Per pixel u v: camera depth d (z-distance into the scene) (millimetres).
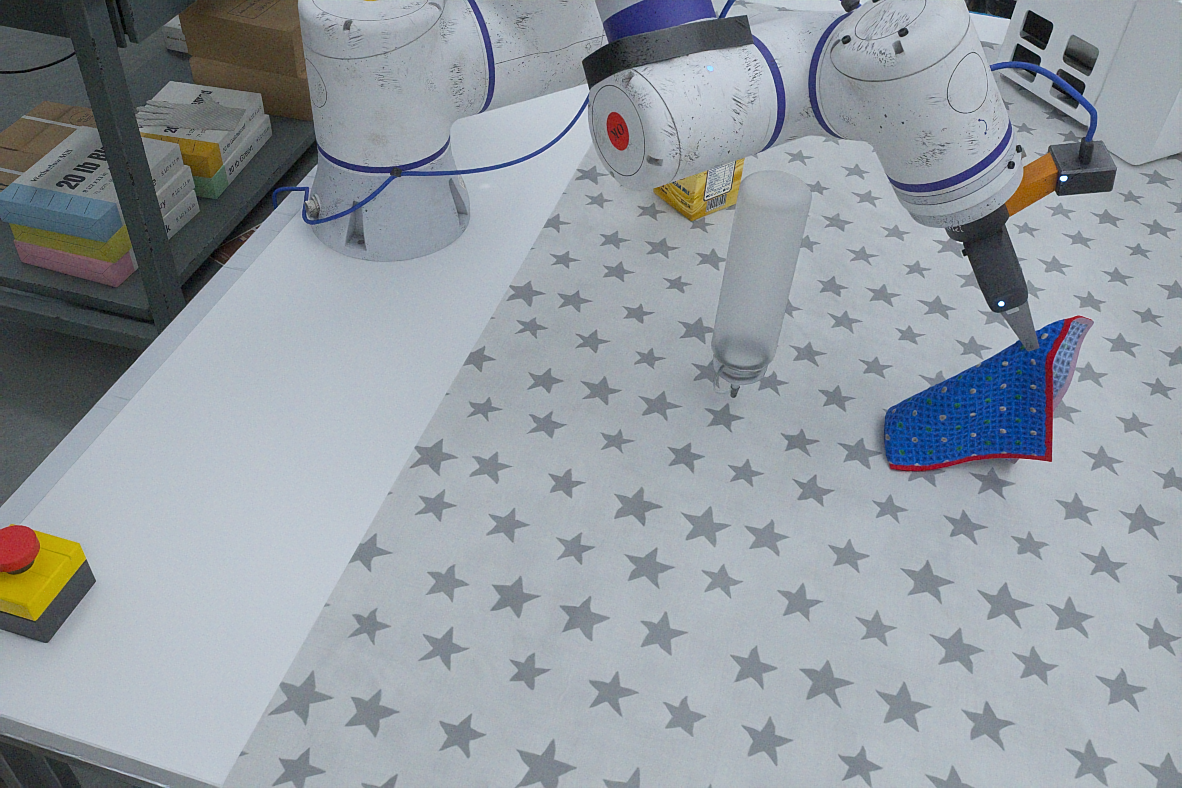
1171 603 979
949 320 1264
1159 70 1460
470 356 1176
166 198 2149
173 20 2763
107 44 1619
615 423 1111
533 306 1244
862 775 842
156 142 2163
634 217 1386
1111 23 1507
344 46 1130
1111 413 1160
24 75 3048
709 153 828
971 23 773
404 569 964
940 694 898
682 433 1106
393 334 1197
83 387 2151
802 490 1057
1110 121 1551
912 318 1263
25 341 2241
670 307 1255
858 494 1057
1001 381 1016
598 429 1104
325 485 1032
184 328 1191
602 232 1358
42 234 2042
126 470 1033
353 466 1051
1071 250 1381
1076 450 1116
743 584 970
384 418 1101
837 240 1372
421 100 1195
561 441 1089
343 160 1231
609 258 1319
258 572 954
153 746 831
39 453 2018
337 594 940
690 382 1162
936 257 1355
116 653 888
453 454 1068
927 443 1072
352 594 941
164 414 1090
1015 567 1000
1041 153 1557
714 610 948
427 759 833
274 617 921
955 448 1071
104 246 2015
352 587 947
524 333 1208
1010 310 882
